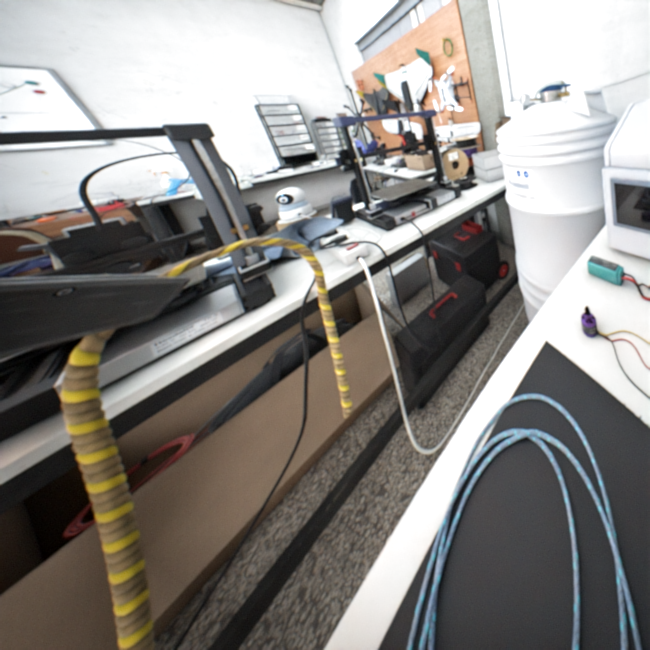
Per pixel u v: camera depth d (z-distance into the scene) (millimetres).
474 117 1856
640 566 249
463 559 262
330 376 925
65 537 888
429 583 257
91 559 709
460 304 1154
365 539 804
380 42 2827
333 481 915
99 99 2697
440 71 2007
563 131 781
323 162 3291
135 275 180
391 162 2409
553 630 234
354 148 915
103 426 175
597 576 247
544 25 1311
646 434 308
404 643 243
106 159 2715
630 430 311
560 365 378
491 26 1560
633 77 1077
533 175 849
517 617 240
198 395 1080
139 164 2802
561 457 298
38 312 154
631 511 268
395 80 2467
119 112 2745
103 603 705
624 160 558
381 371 996
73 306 159
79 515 919
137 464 979
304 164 3556
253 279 683
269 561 832
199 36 3011
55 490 958
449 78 1651
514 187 935
